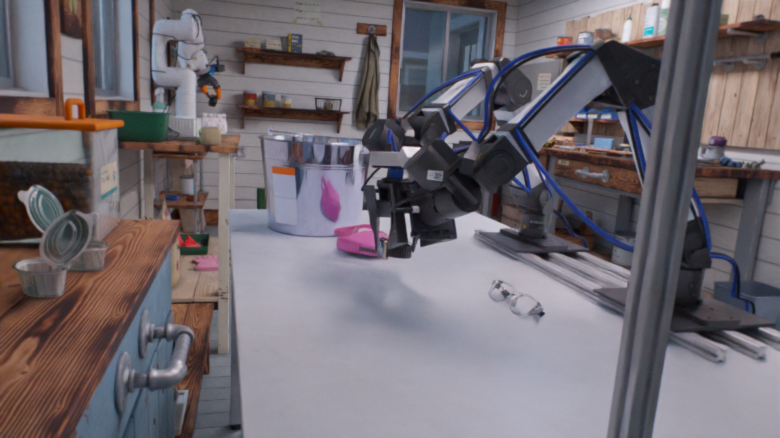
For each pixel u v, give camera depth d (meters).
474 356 0.755
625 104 0.824
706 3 0.313
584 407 0.636
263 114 4.720
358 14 4.769
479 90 1.173
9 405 0.404
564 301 1.015
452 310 0.930
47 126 0.784
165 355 0.991
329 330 0.813
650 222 0.342
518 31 5.092
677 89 0.317
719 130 2.894
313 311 0.885
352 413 0.593
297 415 0.582
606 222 3.821
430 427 0.575
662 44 3.234
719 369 0.762
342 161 1.363
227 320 2.322
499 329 0.858
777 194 2.595
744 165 2.614
